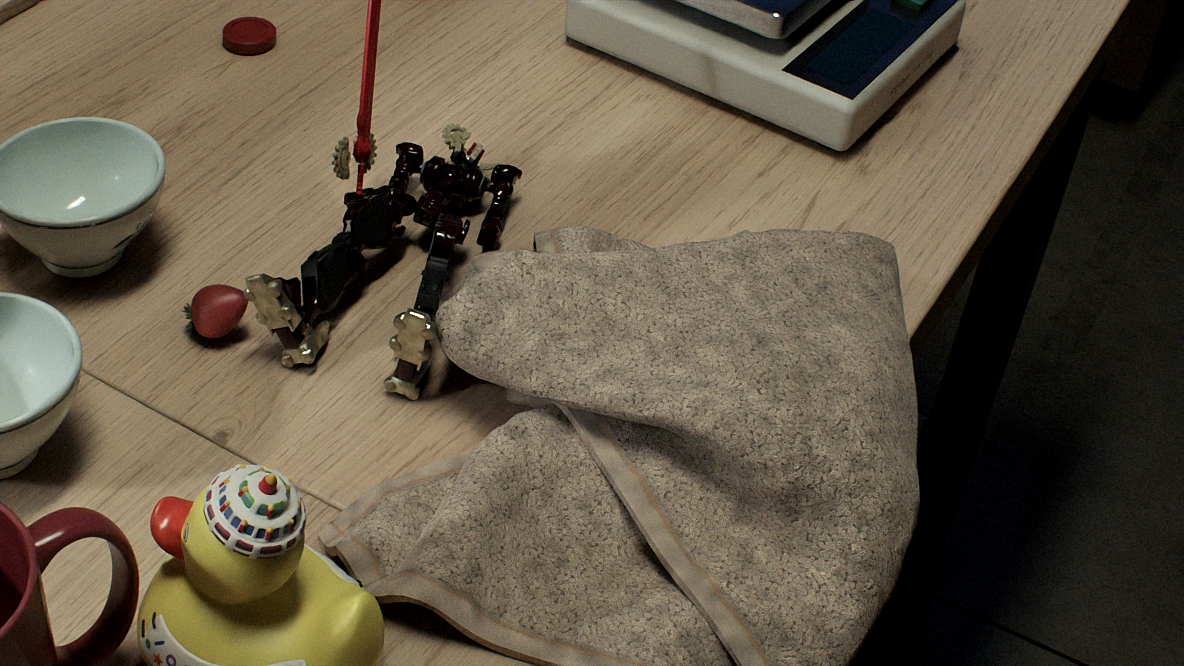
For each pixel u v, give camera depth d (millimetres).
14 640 481
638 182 856
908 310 796
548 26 970
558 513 653
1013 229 1448
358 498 659
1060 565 1755
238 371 716
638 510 647
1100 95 2471
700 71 910
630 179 857
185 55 910
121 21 932
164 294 751
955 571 1735
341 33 942
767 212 847
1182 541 1800
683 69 915
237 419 694
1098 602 1718
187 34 927
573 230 784
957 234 850
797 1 925
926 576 1726
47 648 509
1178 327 2104
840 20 937
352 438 692
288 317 702
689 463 664
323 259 728
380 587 616
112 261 756
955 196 877
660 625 622
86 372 708
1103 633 1684
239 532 535
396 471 680
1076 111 1354
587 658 609
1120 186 2350
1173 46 2711
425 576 609
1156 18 2325
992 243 1467
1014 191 914
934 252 835
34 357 671
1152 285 2170
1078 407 1960
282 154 844
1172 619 1707
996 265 1477
